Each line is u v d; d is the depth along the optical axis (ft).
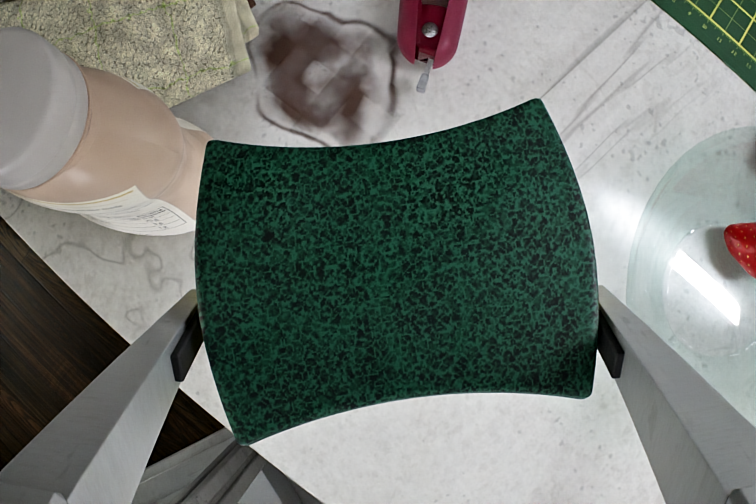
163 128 0.728
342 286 0.455
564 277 0.453
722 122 1.144
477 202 0.464
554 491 1.103
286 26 1.177
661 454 0.341
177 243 1.152
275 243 0.461
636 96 1.152
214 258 0.460
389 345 0.447
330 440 1.121
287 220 0.464
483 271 0.455
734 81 1.149
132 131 0.697
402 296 0.453
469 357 0.445
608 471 1.103
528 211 0.462
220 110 1.168
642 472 1.101
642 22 1.162
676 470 0.317
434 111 1.158
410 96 1.161
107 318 1.146
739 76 1.147
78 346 4.147
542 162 0.468
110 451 0.319
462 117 1.156
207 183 0.470
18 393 4.133
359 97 1.160
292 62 1.168
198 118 1.168
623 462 1.104
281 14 1.179
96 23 1.007
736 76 1.150
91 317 4.159
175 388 0.435
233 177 0.470
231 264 0.459
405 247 0.459
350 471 1.116
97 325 4.154
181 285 1.147
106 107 0.685
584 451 1.108
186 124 0.971
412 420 1.120
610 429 1.109
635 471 1.101
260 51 1.171
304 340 0.449
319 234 0.462
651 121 1.148
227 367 0.447
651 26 1.161
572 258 0.455
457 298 0.452
